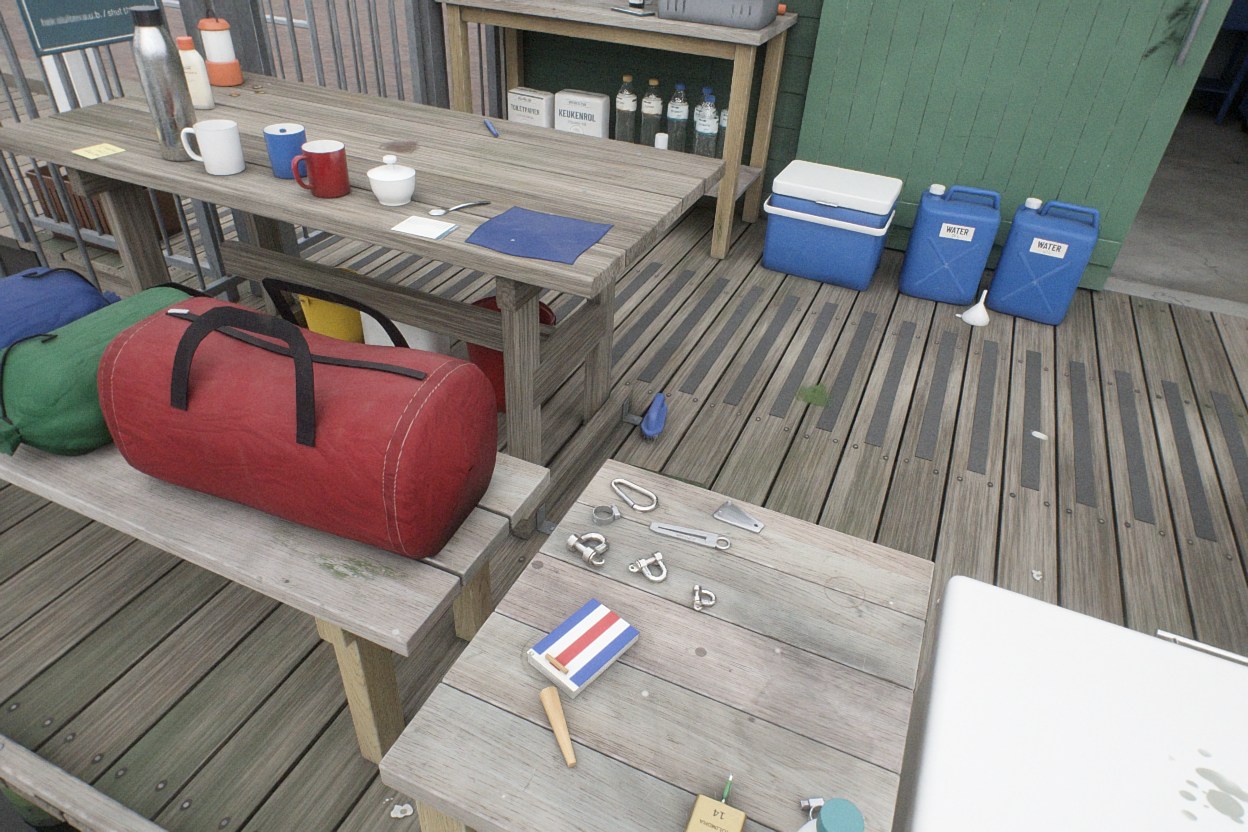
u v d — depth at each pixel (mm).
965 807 777
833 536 1078
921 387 2520
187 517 1256
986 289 3130
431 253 1455
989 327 2872
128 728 1444
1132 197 2925
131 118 1932
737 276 3114
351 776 1391
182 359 1131
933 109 3040
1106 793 796
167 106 1637
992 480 2154
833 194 2901
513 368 1691
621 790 773
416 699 1521
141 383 1172
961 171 3115
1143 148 2832
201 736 1438
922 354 2763
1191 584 1873
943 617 988
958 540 1956
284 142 1606
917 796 798
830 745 826
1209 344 2849
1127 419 2426
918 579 1021
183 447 1179
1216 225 3842
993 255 3231
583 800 763
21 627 1609
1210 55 5635
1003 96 2924
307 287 1178
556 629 907
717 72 3351
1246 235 3753
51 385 1269
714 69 3350
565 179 1735
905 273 3015
